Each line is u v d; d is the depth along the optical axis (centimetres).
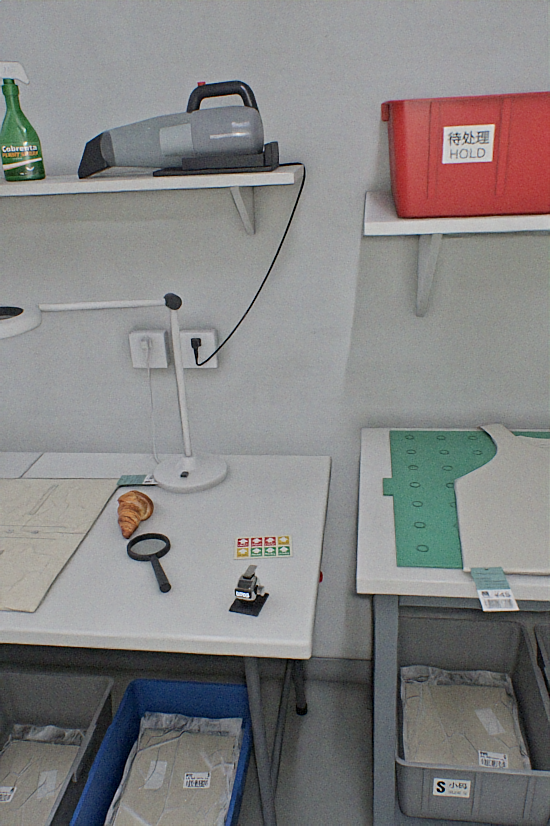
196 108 137.5
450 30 137.5
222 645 112.9
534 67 138.0
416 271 156.1
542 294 154.4
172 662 208.4
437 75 140.8
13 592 125.7
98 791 159.4
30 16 146.5
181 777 164.4
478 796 141.5
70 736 189.1
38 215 162.5
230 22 142.0
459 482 141.2
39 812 166.9
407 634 181.0
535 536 122.2
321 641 199.1
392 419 170.4
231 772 165.5
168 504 152.7
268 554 133.2
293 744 183.5
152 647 115.1
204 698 182.7
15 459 177.4
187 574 128.8
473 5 135.4
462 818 145.6
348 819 163.3
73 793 162.0
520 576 113.6
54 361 176.4
